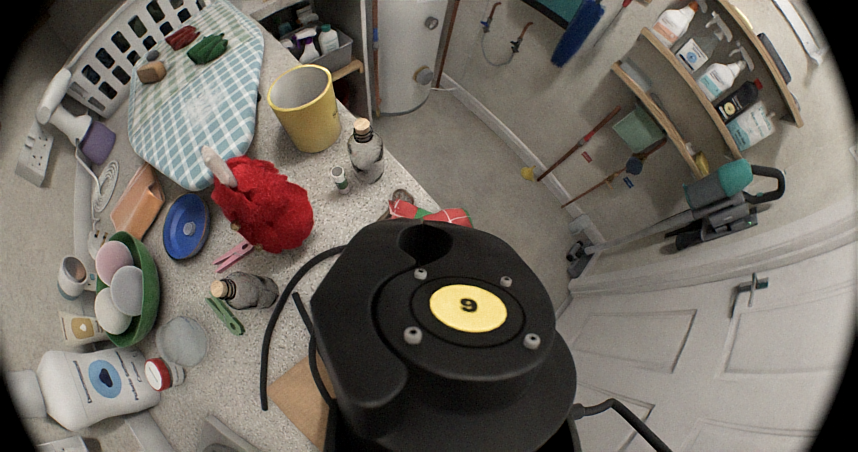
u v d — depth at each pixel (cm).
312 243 28.9
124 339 16.6
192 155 20.8
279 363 24.5
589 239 135.2
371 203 31.1
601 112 83.2
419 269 6.8
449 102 148.5
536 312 5.5
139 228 23.3
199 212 27.3
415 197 31.9
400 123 139.8
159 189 26.9
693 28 28.8
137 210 22.7
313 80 27.1
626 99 69.5
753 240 28.6
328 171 31.5
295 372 24.2
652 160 74.8
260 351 24.5
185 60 24.7
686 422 23.6
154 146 20.4
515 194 136.1
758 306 22.0
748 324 22.9
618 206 104.9
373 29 76.5
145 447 11.2
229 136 21.9
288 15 79.3
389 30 83.1
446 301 5.7
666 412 31.0
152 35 25.2
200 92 23.2
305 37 68.0
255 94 24.4
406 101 130.7
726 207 41.1
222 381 22.4
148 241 25.0
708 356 30.6
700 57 30.9
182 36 24.4
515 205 134.3
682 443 20.2
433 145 138.1
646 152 75.5
